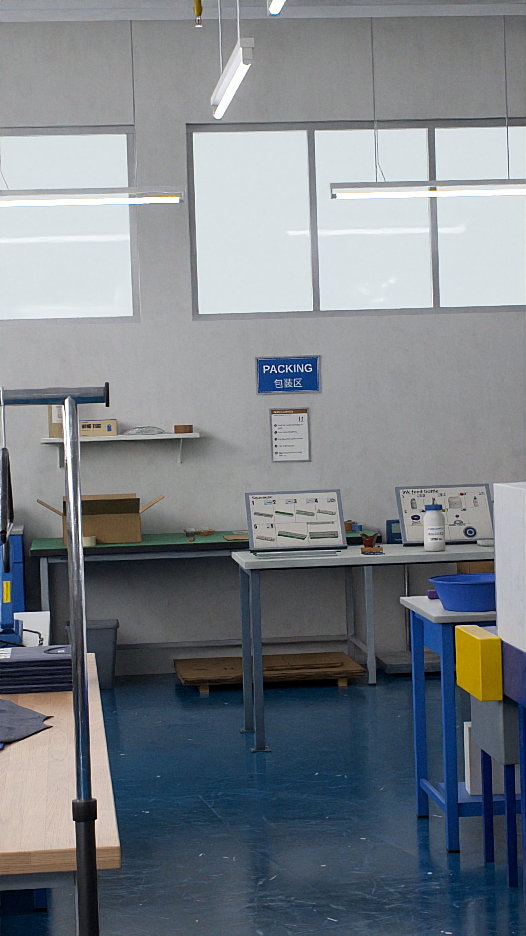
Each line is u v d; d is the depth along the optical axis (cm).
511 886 633.3
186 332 1161.8
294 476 1170.4
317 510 949.5
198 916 610.4
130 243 1164.1
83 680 305.6
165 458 1162.4
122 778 840.7
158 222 1158.5
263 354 1166.7
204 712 1012.8
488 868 659.8
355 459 1173.8
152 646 1155.4
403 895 627.8
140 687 1110.2
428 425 1177.7
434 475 1178.9
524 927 585.6
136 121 1155.7
